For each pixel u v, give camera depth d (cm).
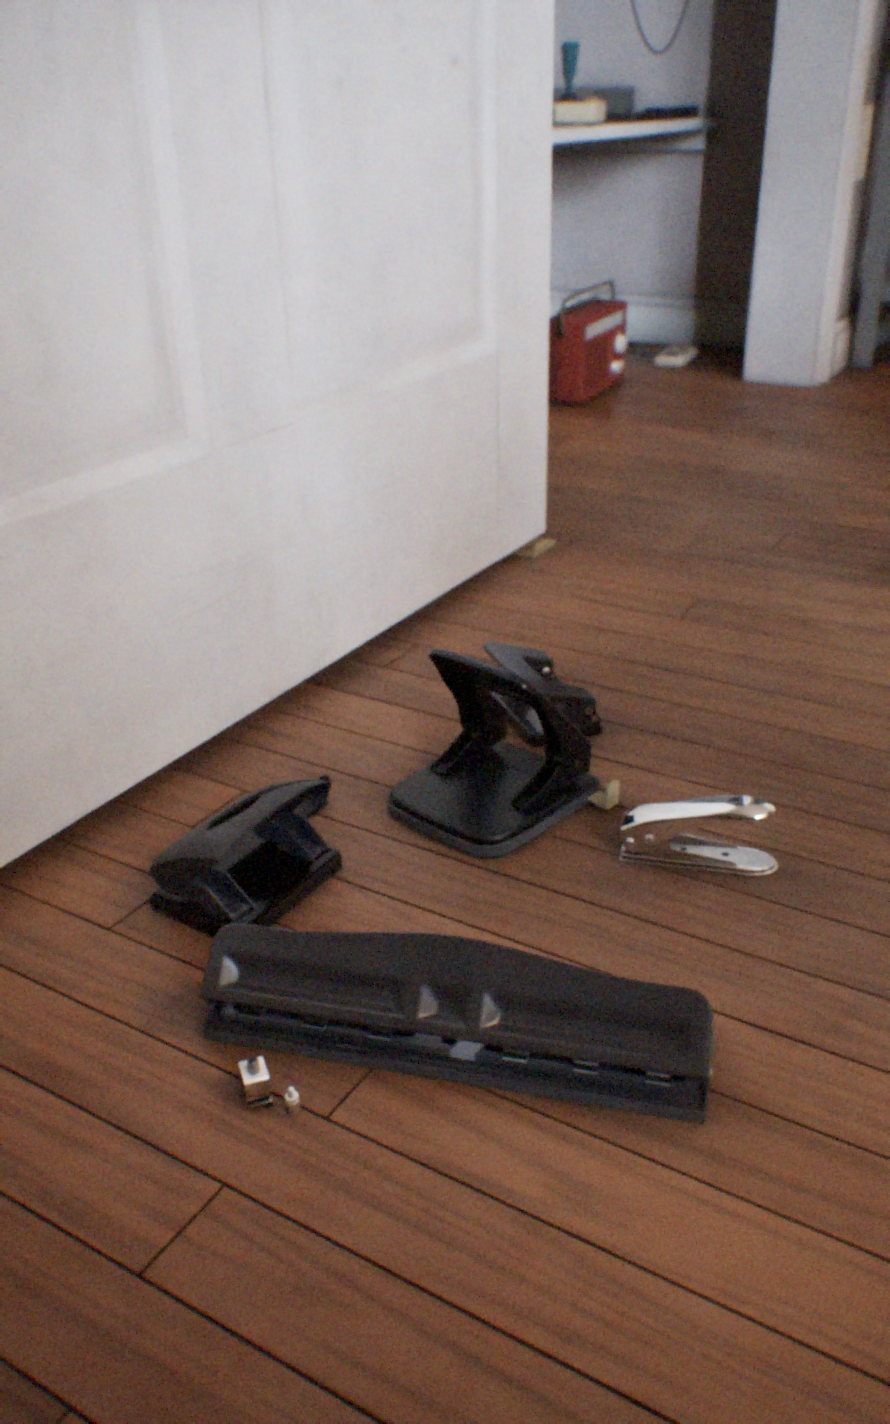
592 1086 62.6
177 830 87.8
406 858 83.8
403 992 64.6
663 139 232.8
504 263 118.7
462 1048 65.1
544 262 125.5
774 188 200.9
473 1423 48.0
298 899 79.3
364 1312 52.6
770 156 199.2
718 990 70.7
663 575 131.2
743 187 230.6
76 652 82.5
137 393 82.0
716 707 103.0
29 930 77.6
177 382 85.7
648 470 167.5
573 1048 61.6
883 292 215.1
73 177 73.6
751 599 124.5
